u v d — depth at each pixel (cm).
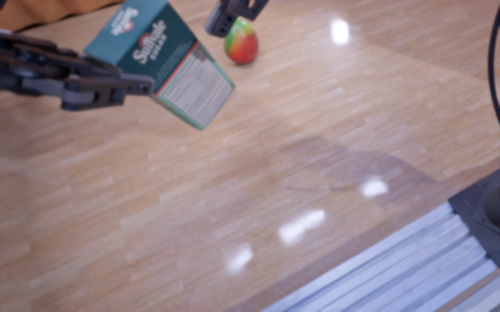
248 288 45.8
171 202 52.4
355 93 64.8
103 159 56.5
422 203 52.7
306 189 53.8
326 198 53.0
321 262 47.7
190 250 48.5
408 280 42.7
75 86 23.4
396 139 59.1
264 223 50.7
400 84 66.1
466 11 78.7
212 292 45.5
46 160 56.3
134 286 45.8
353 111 62.4
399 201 52.8
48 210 51.6
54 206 51.9
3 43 24.1
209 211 51.7
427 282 42.6
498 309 109.4
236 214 51.5
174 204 52.2
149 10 31.2
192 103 41.0
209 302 44.8
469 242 45.4
